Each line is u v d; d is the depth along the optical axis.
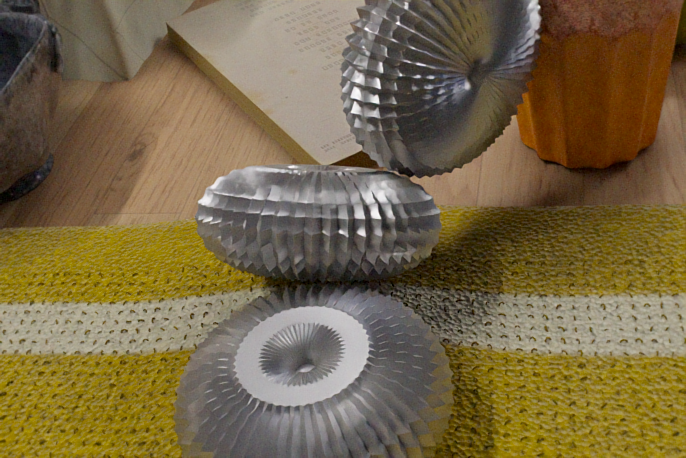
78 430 0.334
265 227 0.310
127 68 0.534
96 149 0.485
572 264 0.358
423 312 0.352
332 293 0.313
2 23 0.466
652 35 0.359
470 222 0.385
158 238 0.410
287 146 0.452
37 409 0.345
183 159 0.465
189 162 0.462
